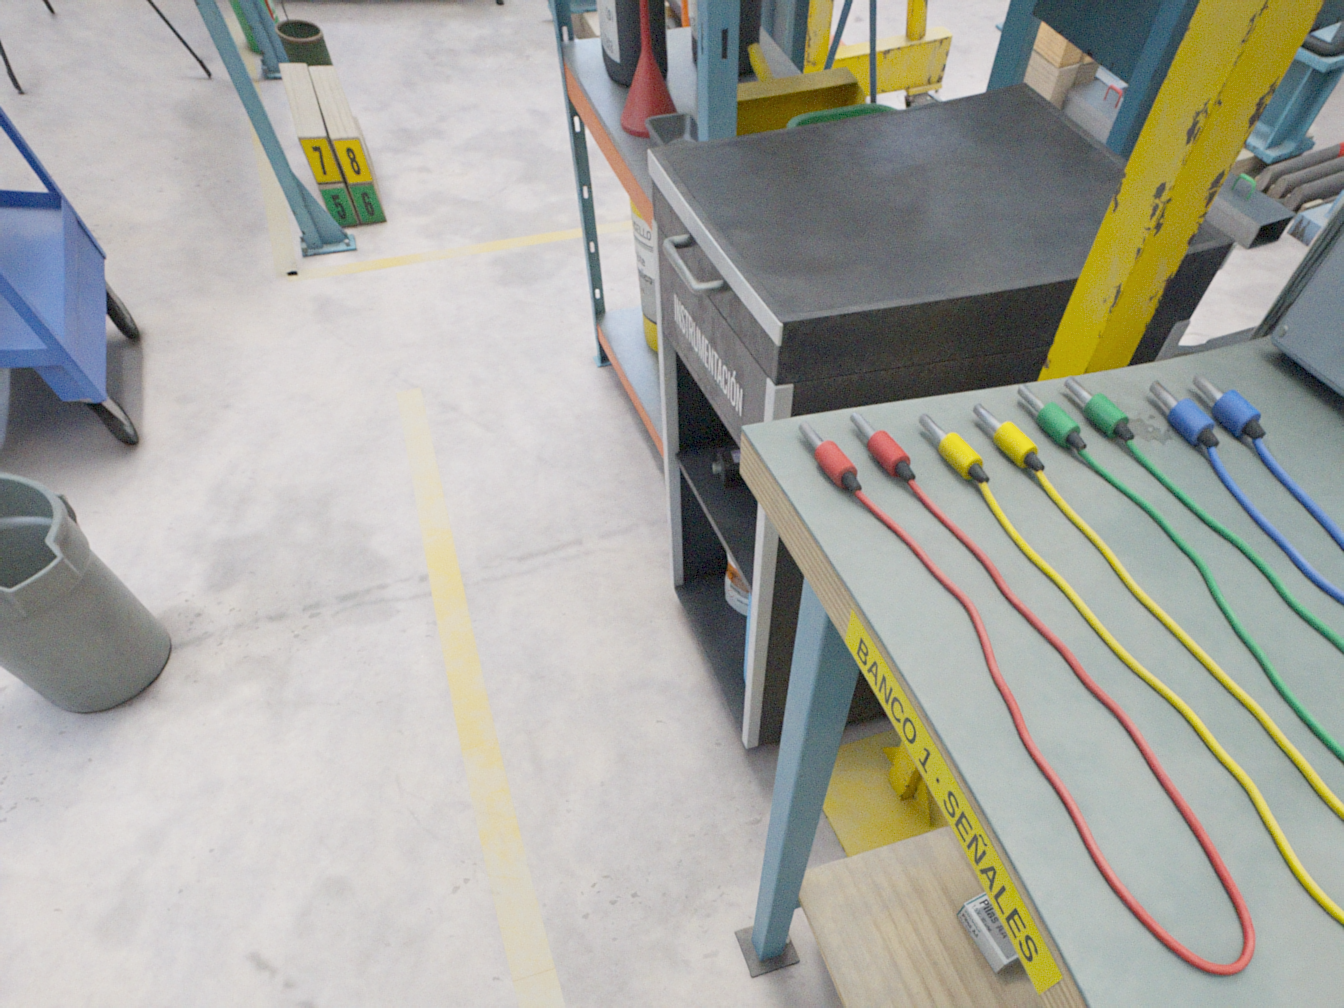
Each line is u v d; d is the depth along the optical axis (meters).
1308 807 0.281
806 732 0.579
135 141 2.357
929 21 2.977
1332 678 0.313
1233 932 0.257
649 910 1.131
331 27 2.833
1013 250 0.659
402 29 2.864
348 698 1.312
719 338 0.735
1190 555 0.344
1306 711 0.299
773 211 0.692
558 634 1.375
